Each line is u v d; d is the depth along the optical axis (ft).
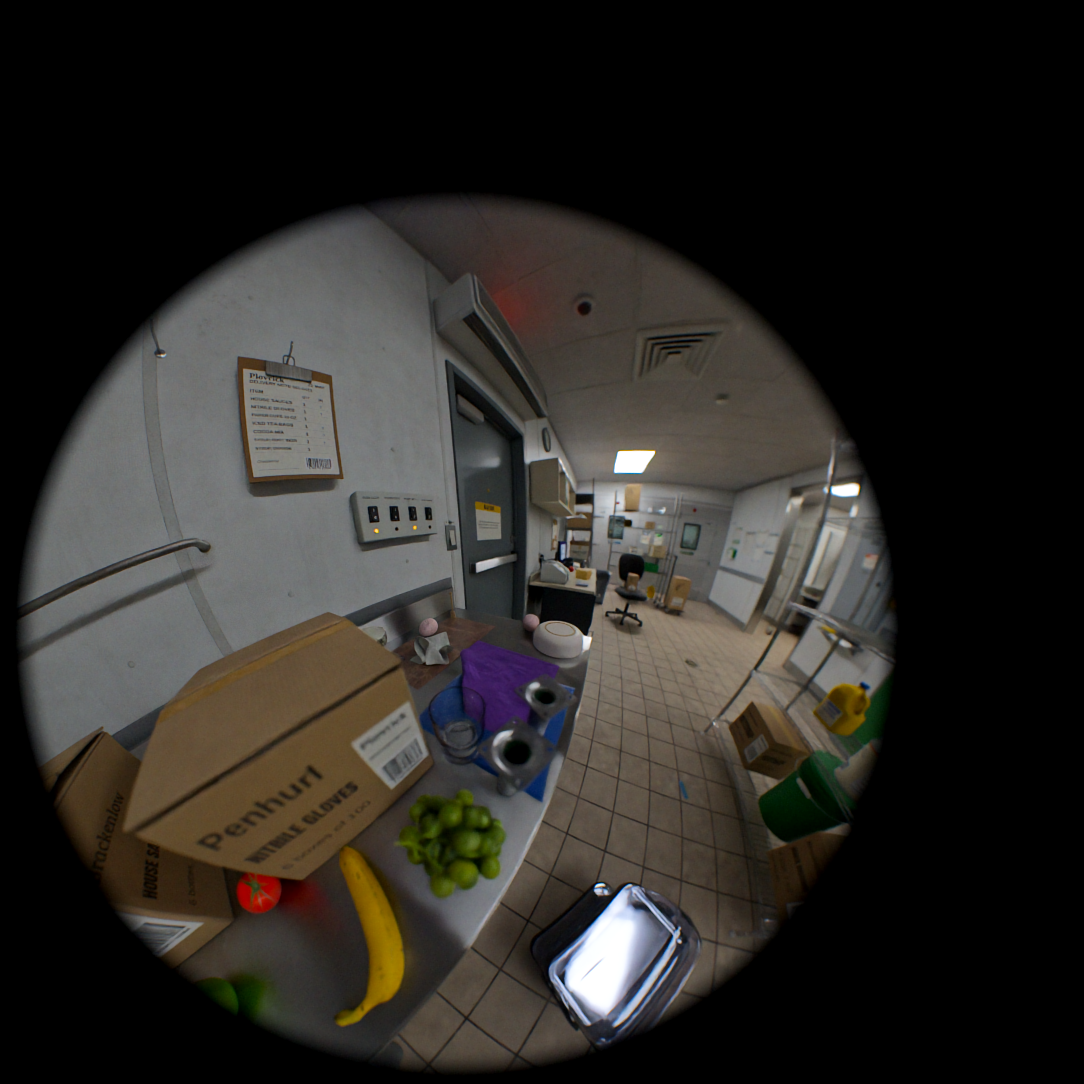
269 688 0.426
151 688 0.514
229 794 0.218
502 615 5.685
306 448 0.937
